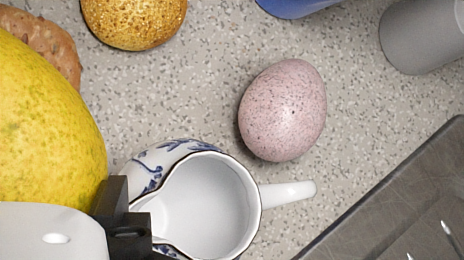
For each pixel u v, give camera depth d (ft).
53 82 0.869
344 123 2.360
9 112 0.817
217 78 2.200
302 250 2.243
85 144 0.868
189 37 2.179
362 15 2.438
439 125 2.515
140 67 2.107
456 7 2.240
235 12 2.250
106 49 2.073
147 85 2.110
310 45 2.343
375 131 2.404
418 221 2.450
